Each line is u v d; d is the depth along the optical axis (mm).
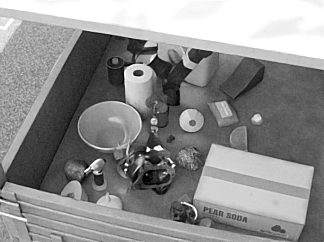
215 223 1923
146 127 2269
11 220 1768
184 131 2258
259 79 2470
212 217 1905
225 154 2010
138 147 2007
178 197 2007
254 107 2370
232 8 1077
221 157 1999
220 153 2013
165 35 1019
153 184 1953
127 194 2011
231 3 1089
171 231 1556
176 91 2301
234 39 1004
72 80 2212
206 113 2338
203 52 2151
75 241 1752
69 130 2243
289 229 1822
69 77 2169
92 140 2177
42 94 1956
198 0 1094
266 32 1022
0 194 1659
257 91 2446
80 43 2238
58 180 2047
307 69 2565
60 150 2160
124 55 2610
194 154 2119
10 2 1077
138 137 2227
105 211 1592
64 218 1657
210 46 1012
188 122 2208
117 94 2411
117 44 2670
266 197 1864
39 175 1989
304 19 1056
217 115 2279
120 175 2078
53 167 2094
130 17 1046
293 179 1924
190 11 1065
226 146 2201
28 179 1882
